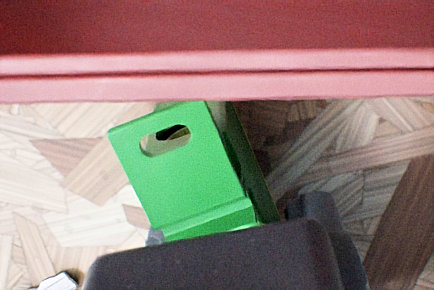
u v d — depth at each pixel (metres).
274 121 0.177
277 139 0.178
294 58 0.094
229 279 0.083
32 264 0.192
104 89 0.095
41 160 0.180
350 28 0.104
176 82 0.095
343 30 0.102
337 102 0.175
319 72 0.095
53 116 0.176
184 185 0.132
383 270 0.193
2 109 0.175
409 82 0.095
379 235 0.189
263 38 0.099
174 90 0.095
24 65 0.094
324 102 0.175
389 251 0.190
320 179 0.182
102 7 0.121
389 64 0.094
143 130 0.128
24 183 0.183
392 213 0.186
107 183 0.183
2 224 0.187
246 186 0.141
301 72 0.095
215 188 0.132
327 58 0.094
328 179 0.182
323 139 0.178
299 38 0.099
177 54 0.094
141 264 0.090
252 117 0.176
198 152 0.130
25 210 0.186
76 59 0.094
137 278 0.087
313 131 0.178
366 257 0.191
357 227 0.188
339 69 0.095
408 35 0.099
